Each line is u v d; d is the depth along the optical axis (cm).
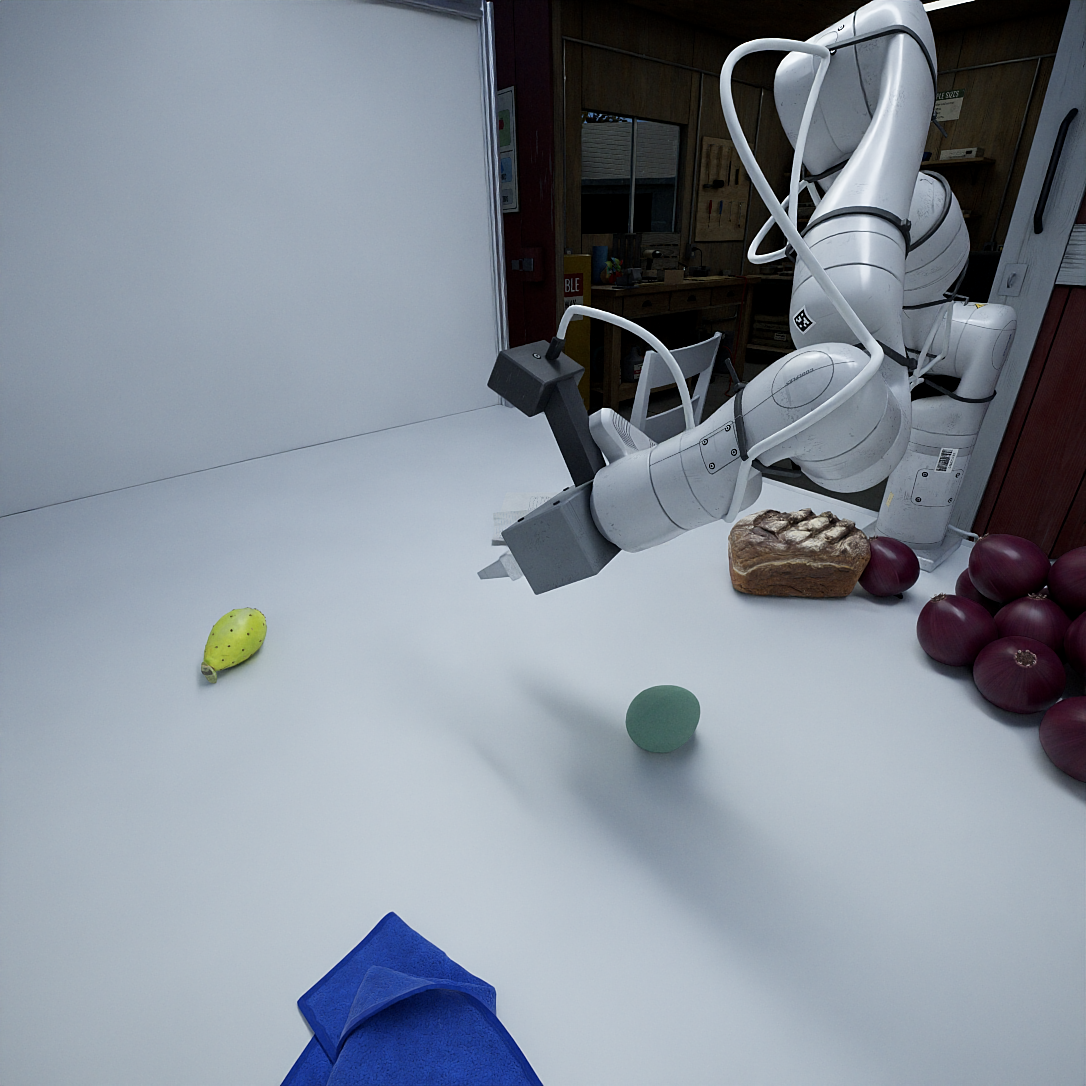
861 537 71.7
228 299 117.2
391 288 137.4
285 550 91.2
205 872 44.0
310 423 136.7
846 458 34.3
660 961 37.9
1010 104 432.7
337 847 45.8
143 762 53.8
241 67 104.9
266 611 76.0
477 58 130.7
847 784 49.8
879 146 38.0
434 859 44.8
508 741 55.3
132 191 101.6
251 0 102.2
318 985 36.8
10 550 93.6
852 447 33.5
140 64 96.1
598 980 37.0
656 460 41.6
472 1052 32.7
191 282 112.2
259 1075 32.8
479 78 132.6
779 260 610.2
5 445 102.8
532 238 297.9
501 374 44.3
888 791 49.1
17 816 48.5
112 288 104.8
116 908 41.5
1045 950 37.4
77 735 56.9
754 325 601.9
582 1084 32.2
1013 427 164.8
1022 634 58.0
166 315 111.5
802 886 42.1
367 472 121.4
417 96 125.7
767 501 103.4
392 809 48.9
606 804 48.8
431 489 112.1
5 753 54.9
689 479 39.6
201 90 102.5
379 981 35.0
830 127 44.8
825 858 43.9
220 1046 34.0
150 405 115.1
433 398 154.9
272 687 62.8
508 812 48.4
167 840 46.5
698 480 39.3
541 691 61.4
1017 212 147.2
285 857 45.1
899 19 39.3
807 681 61.6
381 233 131.5
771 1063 32.8
